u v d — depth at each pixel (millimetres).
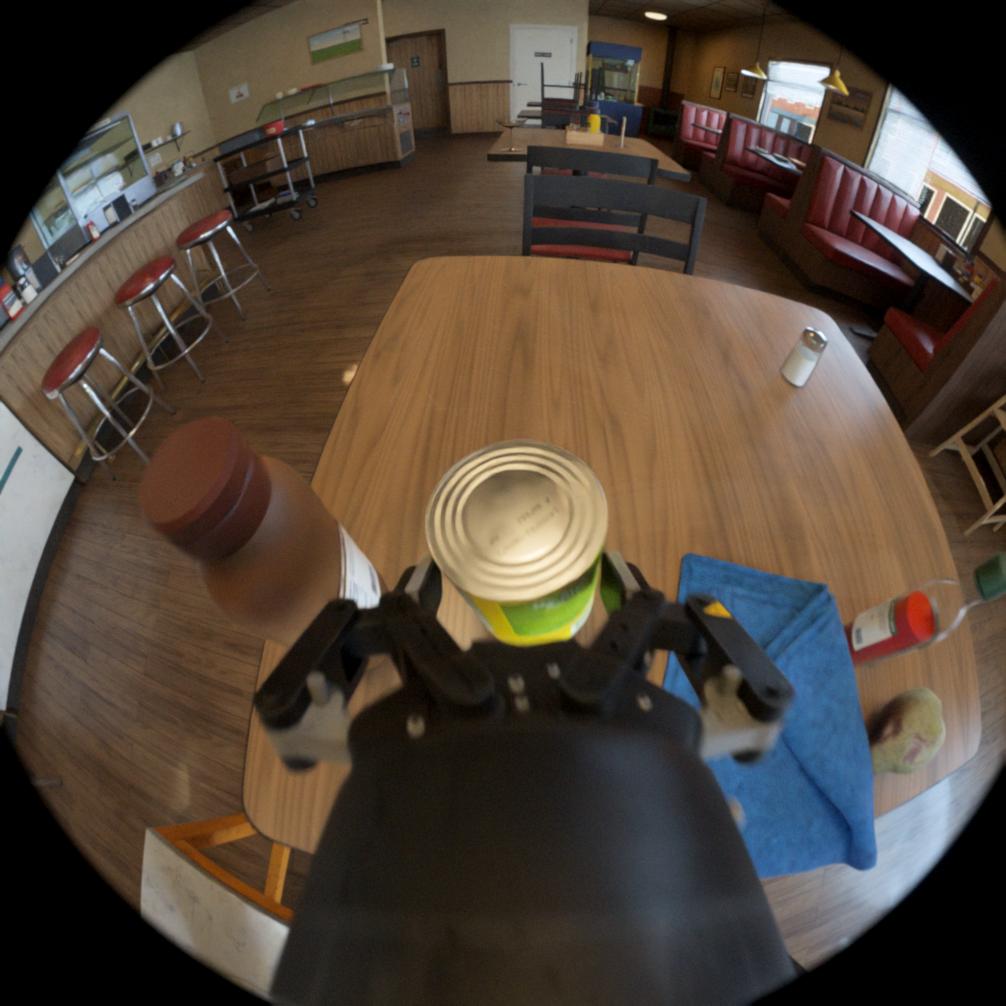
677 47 3965
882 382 1501
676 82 4738
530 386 400
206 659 913
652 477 343
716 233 2484
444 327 457
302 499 162
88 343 837
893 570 285
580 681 80
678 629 123
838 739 188
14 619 723
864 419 395
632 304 489
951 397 1073
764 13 1393
